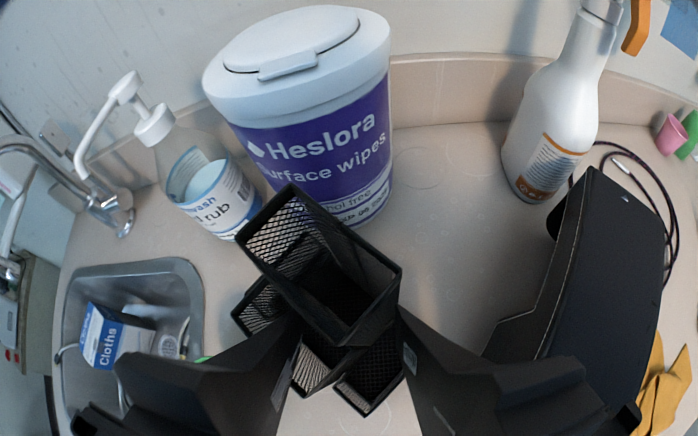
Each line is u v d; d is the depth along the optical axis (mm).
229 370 56
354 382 201
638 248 113
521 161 233
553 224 215
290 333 95
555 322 107
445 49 240
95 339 246
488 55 233
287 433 183
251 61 114
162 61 198
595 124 151
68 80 152
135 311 399
